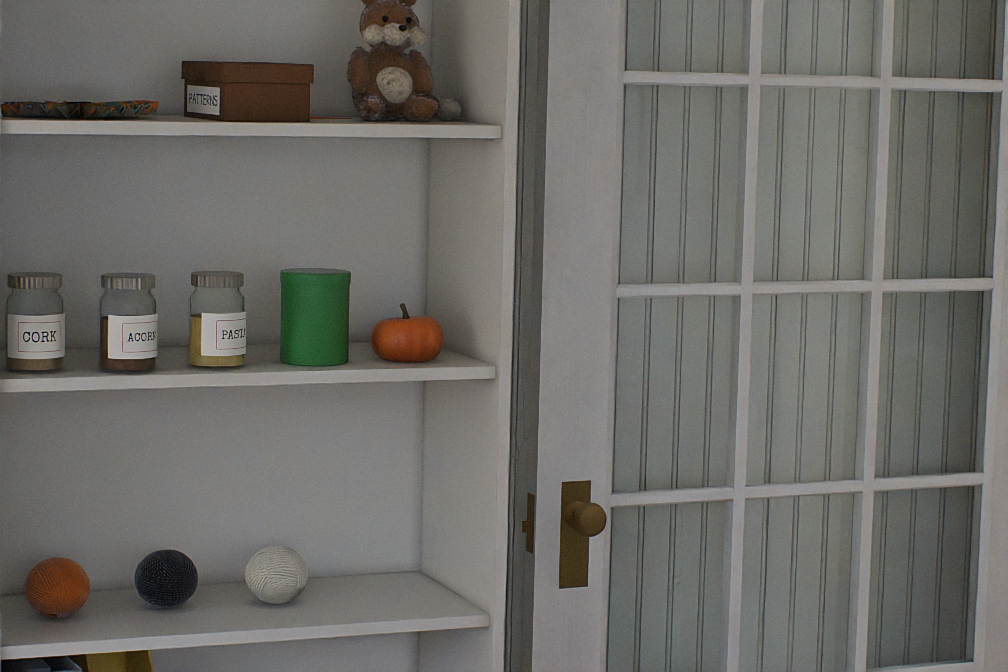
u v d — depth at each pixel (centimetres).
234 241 356.0
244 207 356.0
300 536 365.4
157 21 347.8
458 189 354.2
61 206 345.8
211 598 350.9
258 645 364.9
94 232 348.1
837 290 380.1
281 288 338.6
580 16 355.8
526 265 378.1
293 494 364.1
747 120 369.9
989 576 397.8
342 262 362.7
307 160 358.8
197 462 357.9
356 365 338.2
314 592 356.5
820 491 383.2
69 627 331.2
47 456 349.4
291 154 357.7
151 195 350.6
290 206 358.6
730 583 378.4
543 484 362.4
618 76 359.7
